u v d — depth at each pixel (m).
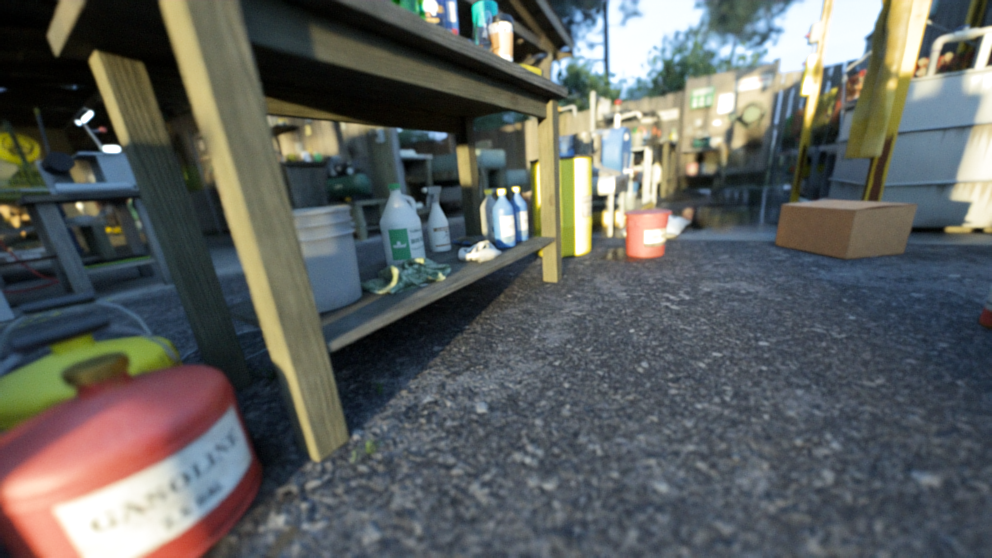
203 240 0.812
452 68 0.882
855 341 0.884
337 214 0.783
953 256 1.466
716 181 5.813
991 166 1.677
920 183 1.807
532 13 5.668
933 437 0.576
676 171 6.021
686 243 2.137
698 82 5.775
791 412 0.660
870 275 1.331
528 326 1.144
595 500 0.518
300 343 0.586
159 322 1.514
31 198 1.737
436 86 0.839
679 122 6.198
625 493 0.525
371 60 0.679
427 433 0.689
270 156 0.520
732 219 2.846
